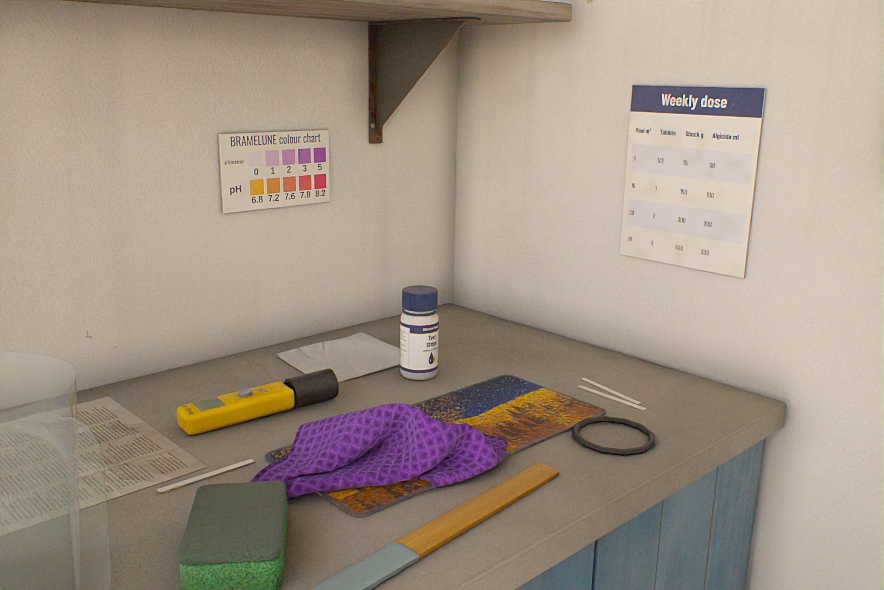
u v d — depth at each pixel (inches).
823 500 34.17
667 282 37.89
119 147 33.46
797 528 35.21
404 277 45.67
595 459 28.76
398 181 44.00
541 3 36.22
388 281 44.91
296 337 41.41
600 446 29.25
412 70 39.37
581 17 38.95
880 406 31.88
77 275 33.32
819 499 34.28
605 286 40.49
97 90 32.43
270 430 30.65
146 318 35.71
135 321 35.40
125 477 26.87
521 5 35.39
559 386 35.48
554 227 42.22
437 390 34.80
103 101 32.67
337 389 33.16
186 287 36.73
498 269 45.60
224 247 37.63
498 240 45.24
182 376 35.92
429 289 35.61
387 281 44.86
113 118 33.07
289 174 39.06
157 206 35.06
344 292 42.96
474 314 45.96
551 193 42.00
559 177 41.46
